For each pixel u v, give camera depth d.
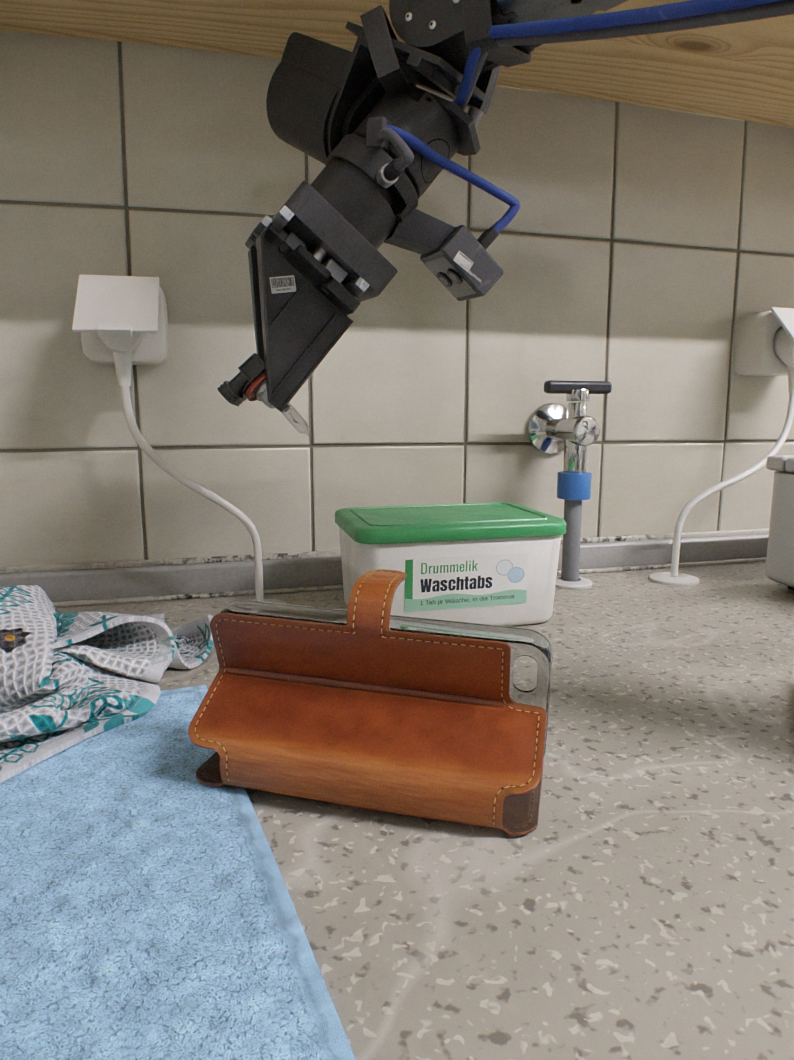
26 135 0.558
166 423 0.624
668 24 0.323
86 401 0.604
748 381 0.771
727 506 0.792
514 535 0.535
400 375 0.670
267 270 0.418
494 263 0.457
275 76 0.452
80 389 0.601
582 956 0.221
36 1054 0.180
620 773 0.334
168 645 0.446
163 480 0.631
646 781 0.327
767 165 0.733
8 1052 0.180
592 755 0.352
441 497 0.702
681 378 0.749
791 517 0.639
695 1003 0.202
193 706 0.399
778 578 0.657
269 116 0.468
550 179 0.676
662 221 0.713
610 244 0.705
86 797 0.304
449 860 0.270
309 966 0.212
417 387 0.677
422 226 0.446
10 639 0.372
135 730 0.368
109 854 0.265
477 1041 0.191
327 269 0.405
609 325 0.718
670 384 0.747
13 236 0.568
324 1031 0.189
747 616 0.585
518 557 0.543
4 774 0.315
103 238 0.586
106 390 0.606
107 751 0.345
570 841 0.282
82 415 0.605
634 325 0.724
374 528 0.511
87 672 0.413
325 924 0.236
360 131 0.422
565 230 0.688
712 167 0.717
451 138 0.431
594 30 0.346
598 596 0.648
